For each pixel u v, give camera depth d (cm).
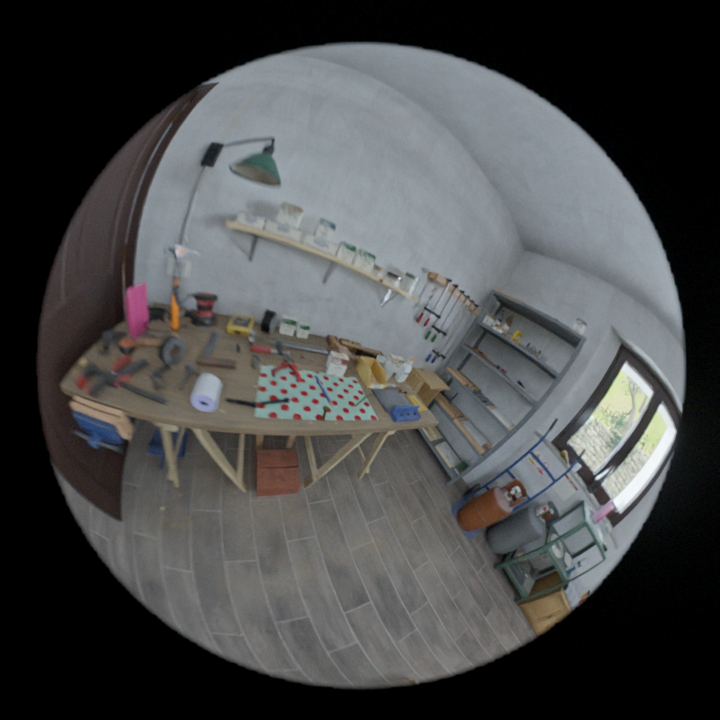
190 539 39.6
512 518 87.3
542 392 111.3
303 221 69.4
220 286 71.8
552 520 61.6
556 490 77.2
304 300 94.6
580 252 63.5
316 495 96.4
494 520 85.7
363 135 46.8
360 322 116.9
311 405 56.9
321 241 68.6
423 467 154.1
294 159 48.0
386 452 154.0
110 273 27.3
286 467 91.2
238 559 45.3
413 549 82.0
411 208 80.6
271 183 41.4
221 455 56.6
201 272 63.3
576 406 88.7
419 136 50.2
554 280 102.6
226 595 26.0
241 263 70.2
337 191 64.8
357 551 73.3
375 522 93.8
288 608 33.3
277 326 93.7
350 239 82.8
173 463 47.0
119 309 42.1
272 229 58.1
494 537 87.1
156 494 44.3
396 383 99.2
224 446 92.7
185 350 46.8
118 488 26.9
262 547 56.6
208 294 58.1
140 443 56.0
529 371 124.3
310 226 72.2
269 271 78.4
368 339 127.8
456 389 190.1
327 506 92.8
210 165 32.7
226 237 59.6
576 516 51.0
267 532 64.7
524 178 50.0
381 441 88.1
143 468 48.2
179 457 68.8
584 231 45.1
